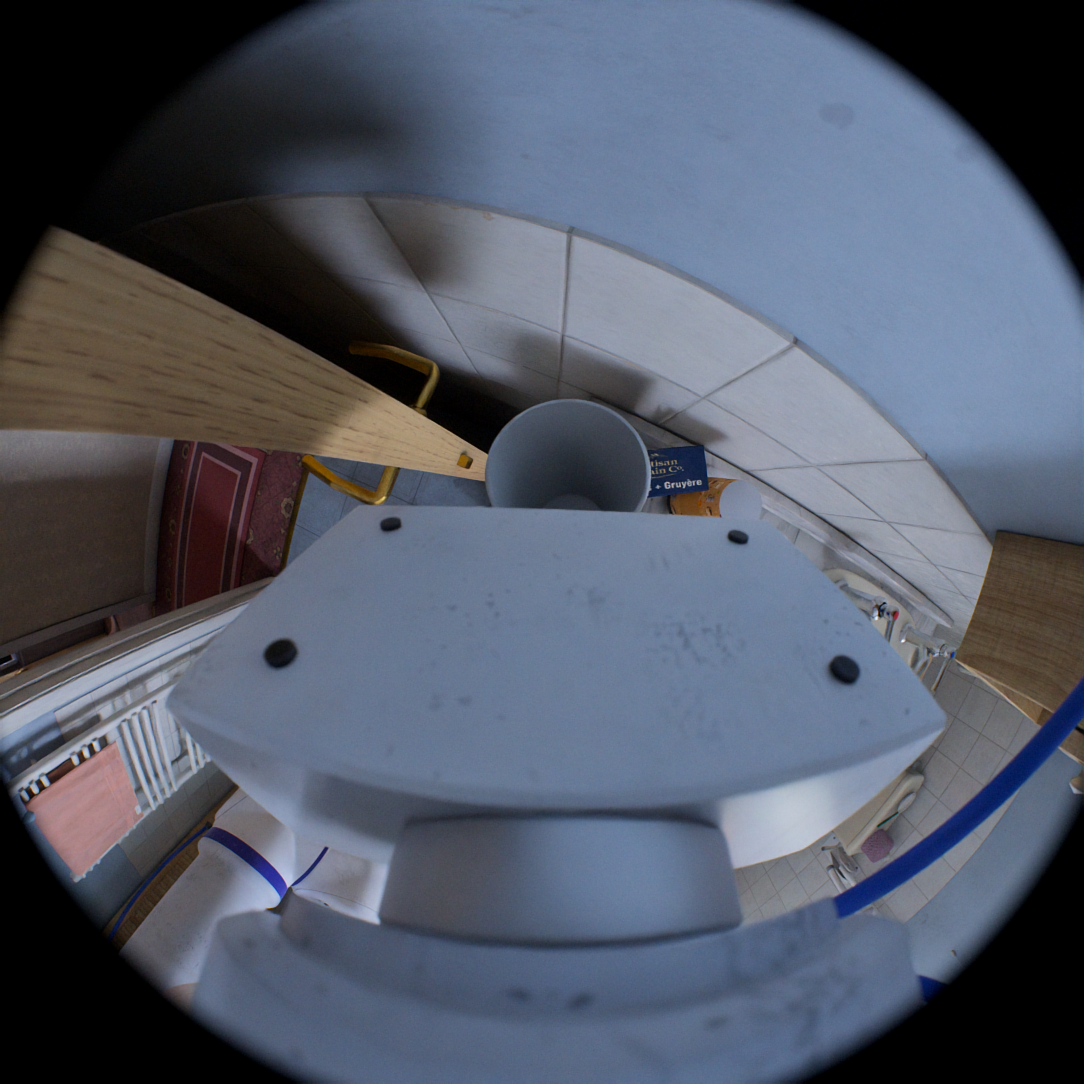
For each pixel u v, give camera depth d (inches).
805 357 6.81
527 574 2.93
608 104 2.74
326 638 2.12
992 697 23.33
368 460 7.37
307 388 4.41
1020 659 4.44
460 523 3.78
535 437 7.76
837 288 4.40
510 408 31.14
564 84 2.49
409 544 3.33
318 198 6.01
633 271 6.94
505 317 12.32
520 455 7.89
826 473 12.60
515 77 2.44
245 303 18.34
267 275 12.37
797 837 1.99
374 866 16.89
